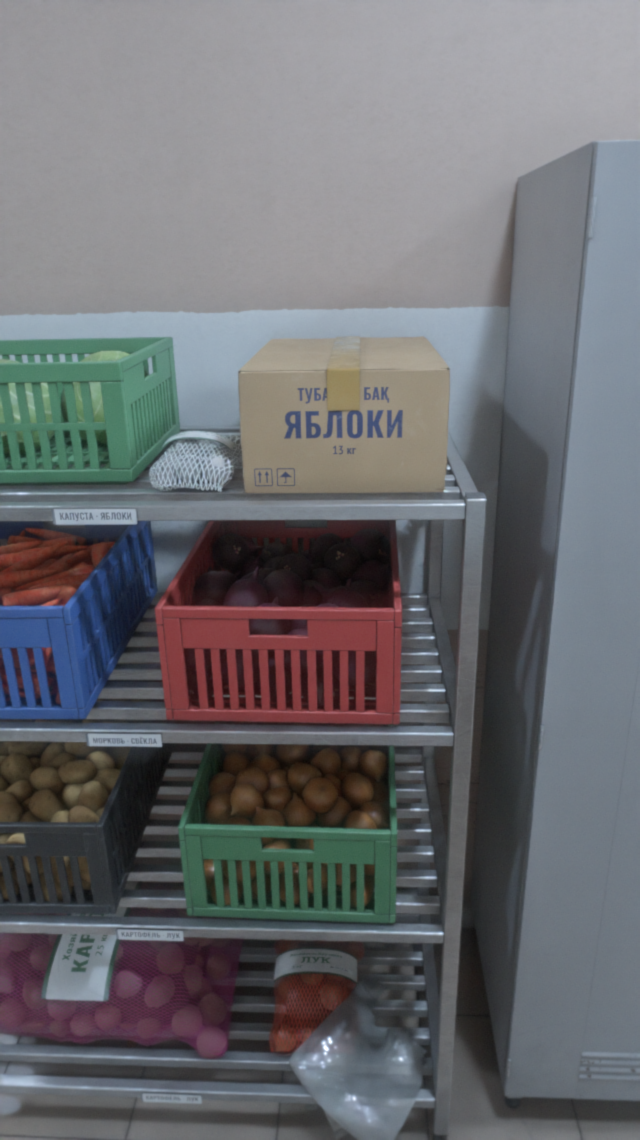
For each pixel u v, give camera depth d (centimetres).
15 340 158.7
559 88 148.1
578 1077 165.5
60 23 148.2
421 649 159.6
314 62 148.5
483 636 190.9
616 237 106.0
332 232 159.3
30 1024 177.3
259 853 145.1
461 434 173.1
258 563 168.8
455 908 144.8
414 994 204.1
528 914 149.9
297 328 166.5
